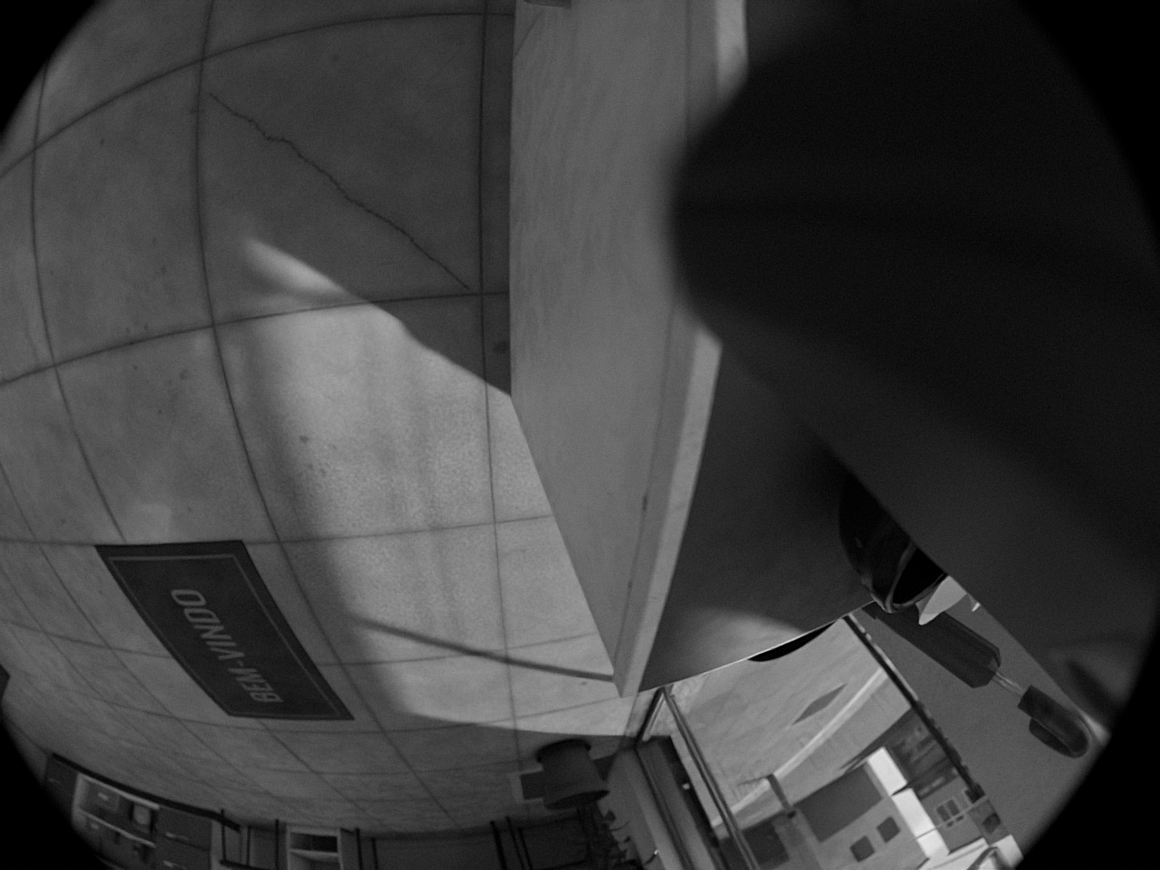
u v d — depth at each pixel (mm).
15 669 679
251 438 668
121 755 1116
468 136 548
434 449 772
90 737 1005
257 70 400
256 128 448
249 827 1721
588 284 271
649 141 167
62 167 309
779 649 513
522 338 530
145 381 557
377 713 1138
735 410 175
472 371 723
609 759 1750
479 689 1169
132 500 637
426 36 453
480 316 684
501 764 1512
